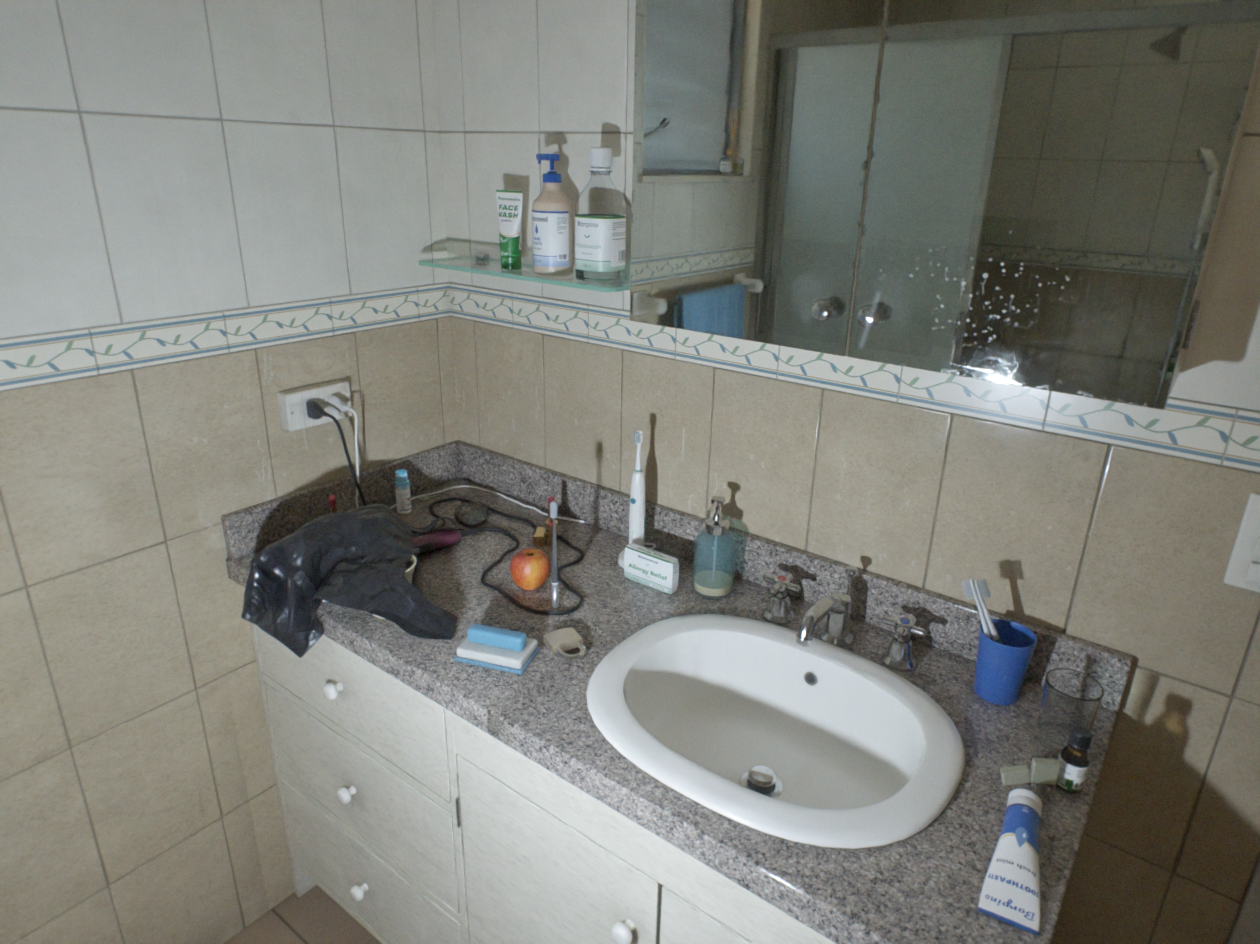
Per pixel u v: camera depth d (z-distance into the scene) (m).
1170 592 1.049
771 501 1.384
